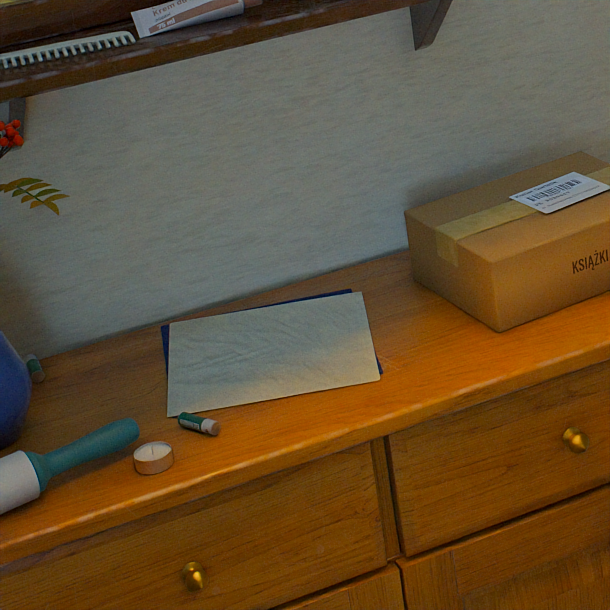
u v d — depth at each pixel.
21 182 1.736
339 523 1.861
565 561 2.017
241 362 1.983
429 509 1.908
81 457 1.775
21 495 1.727
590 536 2.015
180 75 2.061
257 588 1.836
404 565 1.913
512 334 1.985
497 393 1.898
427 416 1.865
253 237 2.156
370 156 2.200
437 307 2.069
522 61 2.263
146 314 2.118
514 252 1.975
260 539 1.823
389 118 2.198
